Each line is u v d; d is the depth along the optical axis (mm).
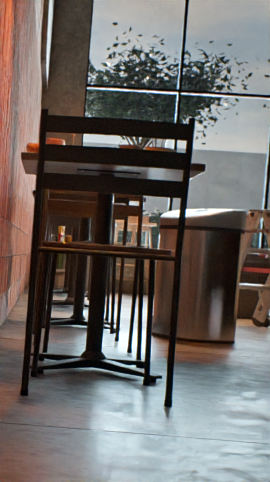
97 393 2842
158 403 2730
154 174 3286
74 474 1785
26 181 7105
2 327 4945
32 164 3230
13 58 4108
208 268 4828
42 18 8261
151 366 3646
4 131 3830
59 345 4210
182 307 4881
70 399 2690
